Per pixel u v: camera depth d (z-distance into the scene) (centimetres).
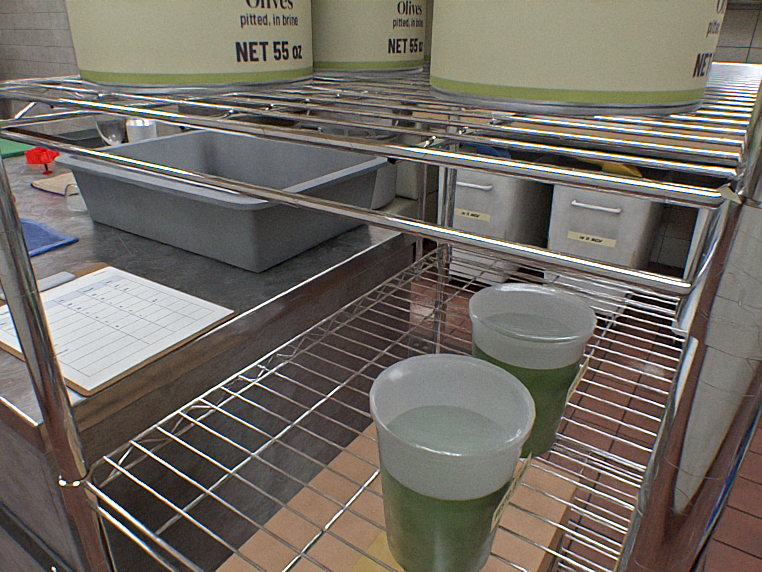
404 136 308.3
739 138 204.6
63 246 97.0
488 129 23.5
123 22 30.5
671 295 15.9
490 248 18.6
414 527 40.2
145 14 30.2
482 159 17.7
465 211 266.0
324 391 98.1
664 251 291.5
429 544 40.4
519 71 26.6
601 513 158.7
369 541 64.9
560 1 24.7
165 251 95.4
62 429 49.2
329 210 22.0
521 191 258.8
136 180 88.9
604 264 16.7
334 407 102.4
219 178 25.4
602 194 226.6
